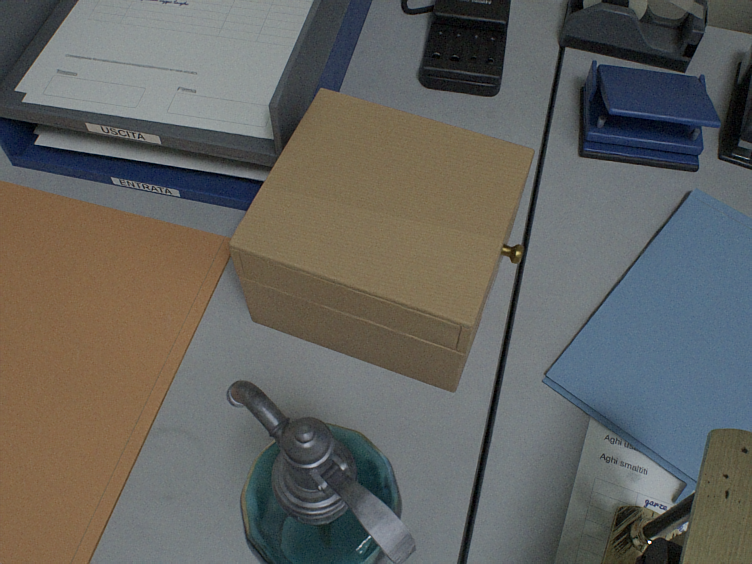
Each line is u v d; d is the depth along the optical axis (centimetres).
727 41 71.2
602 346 52.8
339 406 50.9
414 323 44.8
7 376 51.3
